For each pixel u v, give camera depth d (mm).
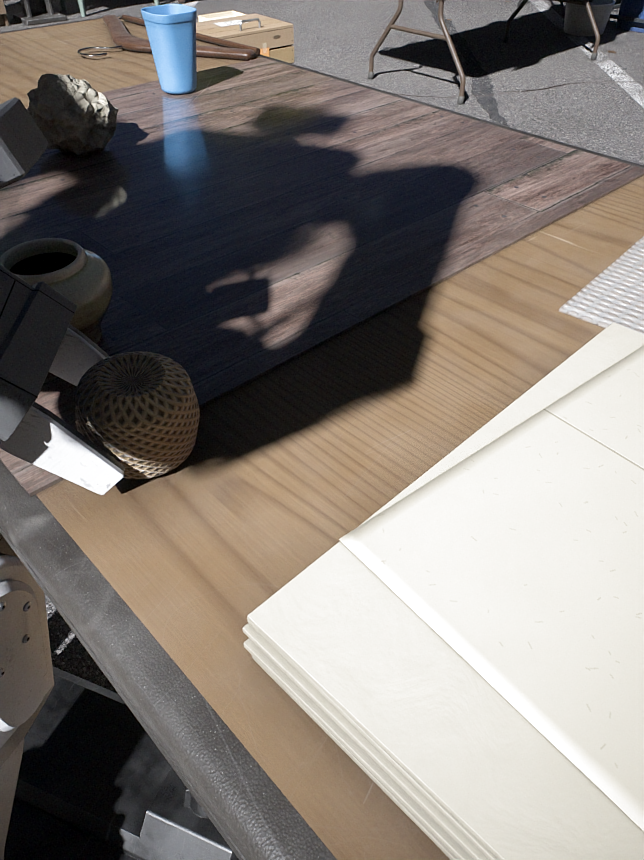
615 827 229
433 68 3888
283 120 882
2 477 400
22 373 326
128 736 835
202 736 286
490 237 629
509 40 4388
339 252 607
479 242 622
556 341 506
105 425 358
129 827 759
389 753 249
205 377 468
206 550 359
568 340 507
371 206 681
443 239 626
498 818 231
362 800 267
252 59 1125
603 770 242
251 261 594
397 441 423
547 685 266
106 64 1098
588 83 3649
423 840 257
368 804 266
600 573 306
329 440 424
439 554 314
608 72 3809
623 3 4524
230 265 589
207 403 450
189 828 739
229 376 469
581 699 262
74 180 731
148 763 811
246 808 265
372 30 4613
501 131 849
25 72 1060
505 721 256
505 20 4838
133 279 570
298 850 254
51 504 384
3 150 276
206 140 825
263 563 353
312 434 428
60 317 374
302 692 281
